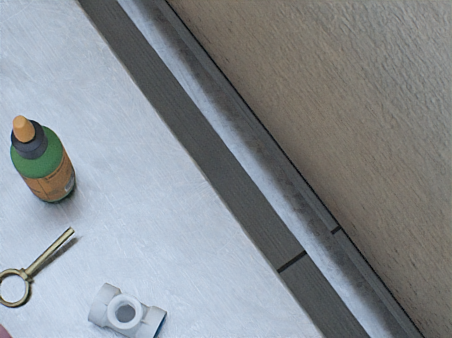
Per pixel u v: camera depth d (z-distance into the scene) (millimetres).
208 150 1710
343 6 1076
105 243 755
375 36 1048
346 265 1644
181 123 1725
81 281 744
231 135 1716
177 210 765
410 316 1614
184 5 1714
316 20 1180
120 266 749
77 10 822
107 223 760
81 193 768
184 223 762
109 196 767
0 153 777
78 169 774
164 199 768
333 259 1646
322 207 1680
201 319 737
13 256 749
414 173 1195
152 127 788
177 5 1760
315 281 1636
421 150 1128
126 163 777
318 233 1661
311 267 1644
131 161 778
